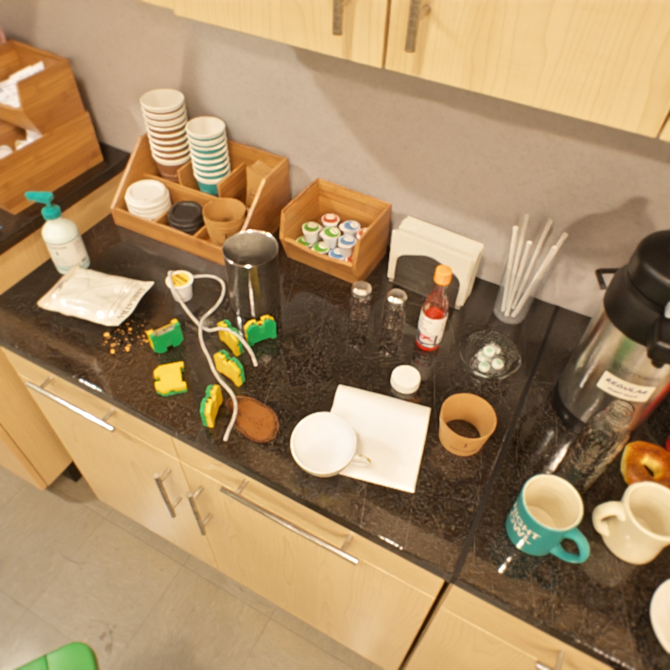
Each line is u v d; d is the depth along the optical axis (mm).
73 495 1810
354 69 1027
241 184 1287
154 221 1227
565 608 767
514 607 767
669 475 873
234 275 1026
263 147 1253
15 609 1583
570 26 531
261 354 1044
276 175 1193
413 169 1108
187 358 1033
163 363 1023
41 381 1182
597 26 521
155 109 1157
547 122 927
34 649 1519
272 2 657
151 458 1175
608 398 863
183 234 1196
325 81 1071
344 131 1125
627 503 770
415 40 572
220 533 1305
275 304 1104
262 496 1012
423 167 1094
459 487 880
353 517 843
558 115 912
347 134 1126
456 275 1082
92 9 1223
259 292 1051
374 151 1123
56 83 1260
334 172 1205
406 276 1150
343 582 1117
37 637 1538
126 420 1089
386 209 1133
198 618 1582
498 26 560
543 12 534
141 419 971
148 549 1704
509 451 925
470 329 1103
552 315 1136
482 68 594
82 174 1409
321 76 1068
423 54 614
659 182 906
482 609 874
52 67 1237
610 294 795
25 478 1705
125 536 1728
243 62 1130
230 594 1627
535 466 909
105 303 1066
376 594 1071
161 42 1194
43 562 1669
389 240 1259
